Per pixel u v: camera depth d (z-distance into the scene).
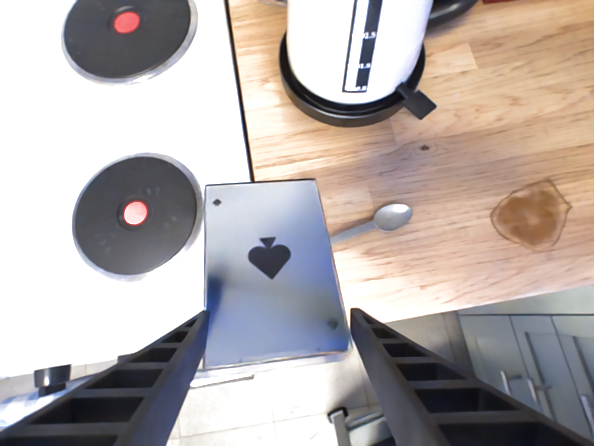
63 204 0.402
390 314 0.353
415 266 0.364
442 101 0.413
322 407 1.158
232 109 0.423
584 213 0.369
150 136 0.419
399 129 0.406
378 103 0.389
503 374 0.783
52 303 0.372
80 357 0.356
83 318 0.366
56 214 0.399
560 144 0.391
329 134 0.409
